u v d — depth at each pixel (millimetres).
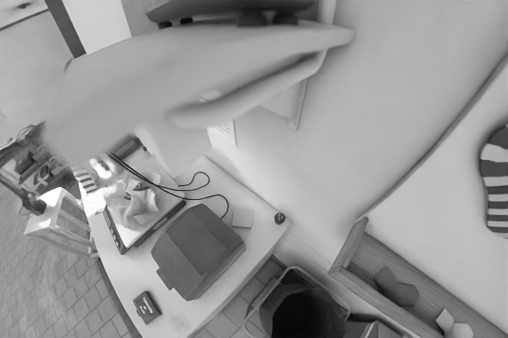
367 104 210
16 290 866
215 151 738
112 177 803
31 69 1062
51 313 846
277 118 366
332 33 113
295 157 408
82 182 694
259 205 691
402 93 163
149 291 479
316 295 722
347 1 134
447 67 103
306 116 309
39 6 1343
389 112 192
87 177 700
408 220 242
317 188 420
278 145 424
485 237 127
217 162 808
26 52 918
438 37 92
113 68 52
